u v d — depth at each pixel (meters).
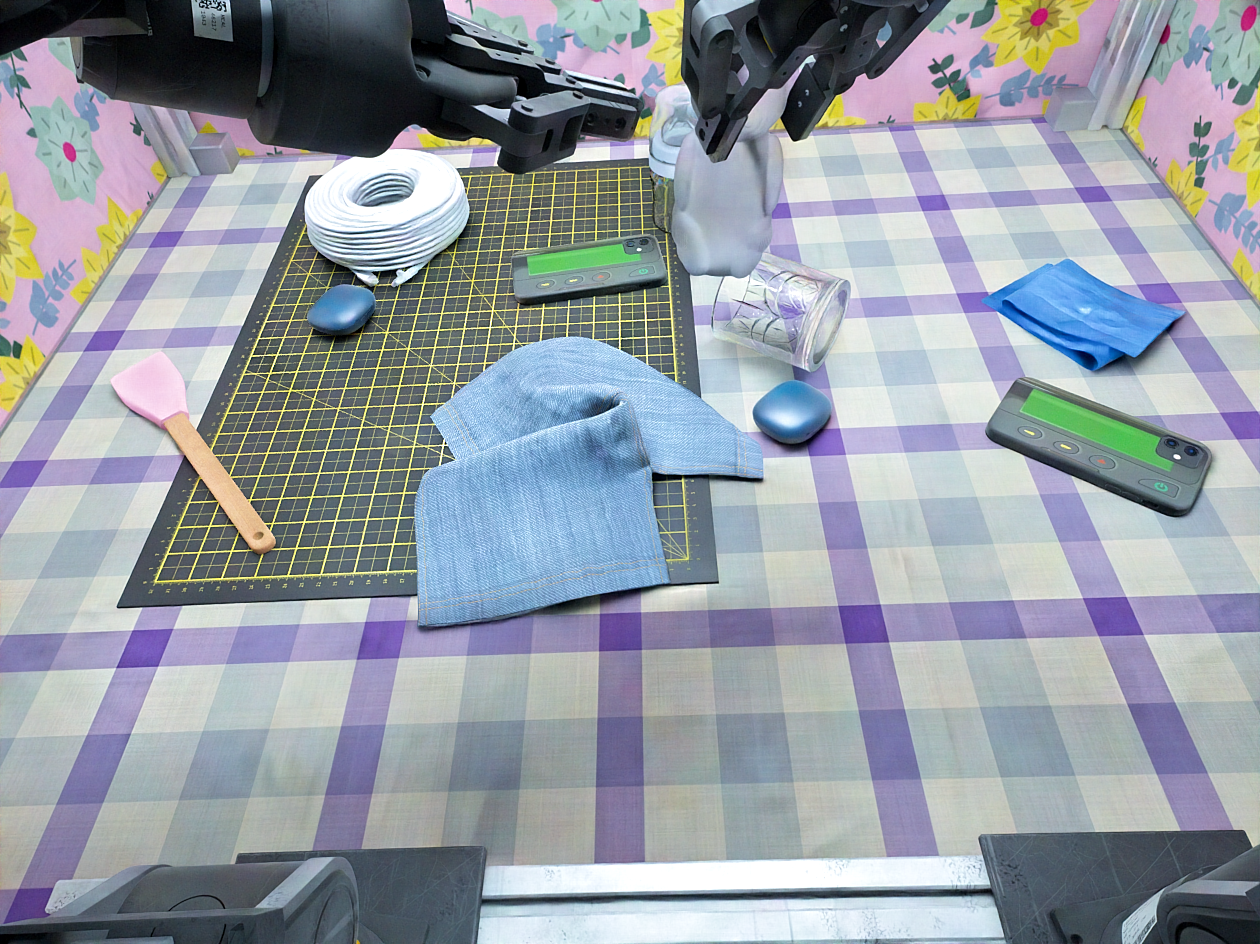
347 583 0.619
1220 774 0.502
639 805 0.506
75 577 0.638
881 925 0.423
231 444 0.717
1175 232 0.848
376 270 0.848
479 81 0.332
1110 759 0.511
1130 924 0.378
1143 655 0.554
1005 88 0.982
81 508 0.682
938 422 0.697
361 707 0.557
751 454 0.669
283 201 0.971
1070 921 0.411
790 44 0.360
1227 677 0.541
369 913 0.429
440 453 0.699
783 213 0.906
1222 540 0.609
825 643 0.570
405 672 0.572
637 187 0.949
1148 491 0.626
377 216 0.832
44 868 0.501
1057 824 0.488
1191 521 0.621
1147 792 0.498
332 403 0.744
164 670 0.582
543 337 0.788
